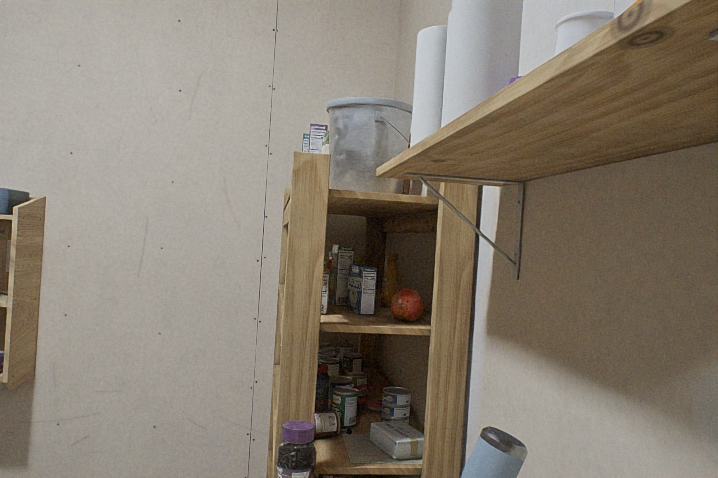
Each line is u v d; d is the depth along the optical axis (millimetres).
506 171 1078
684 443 720
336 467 1470
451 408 1471
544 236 1126
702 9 329
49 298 2526
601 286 922
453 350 1470
